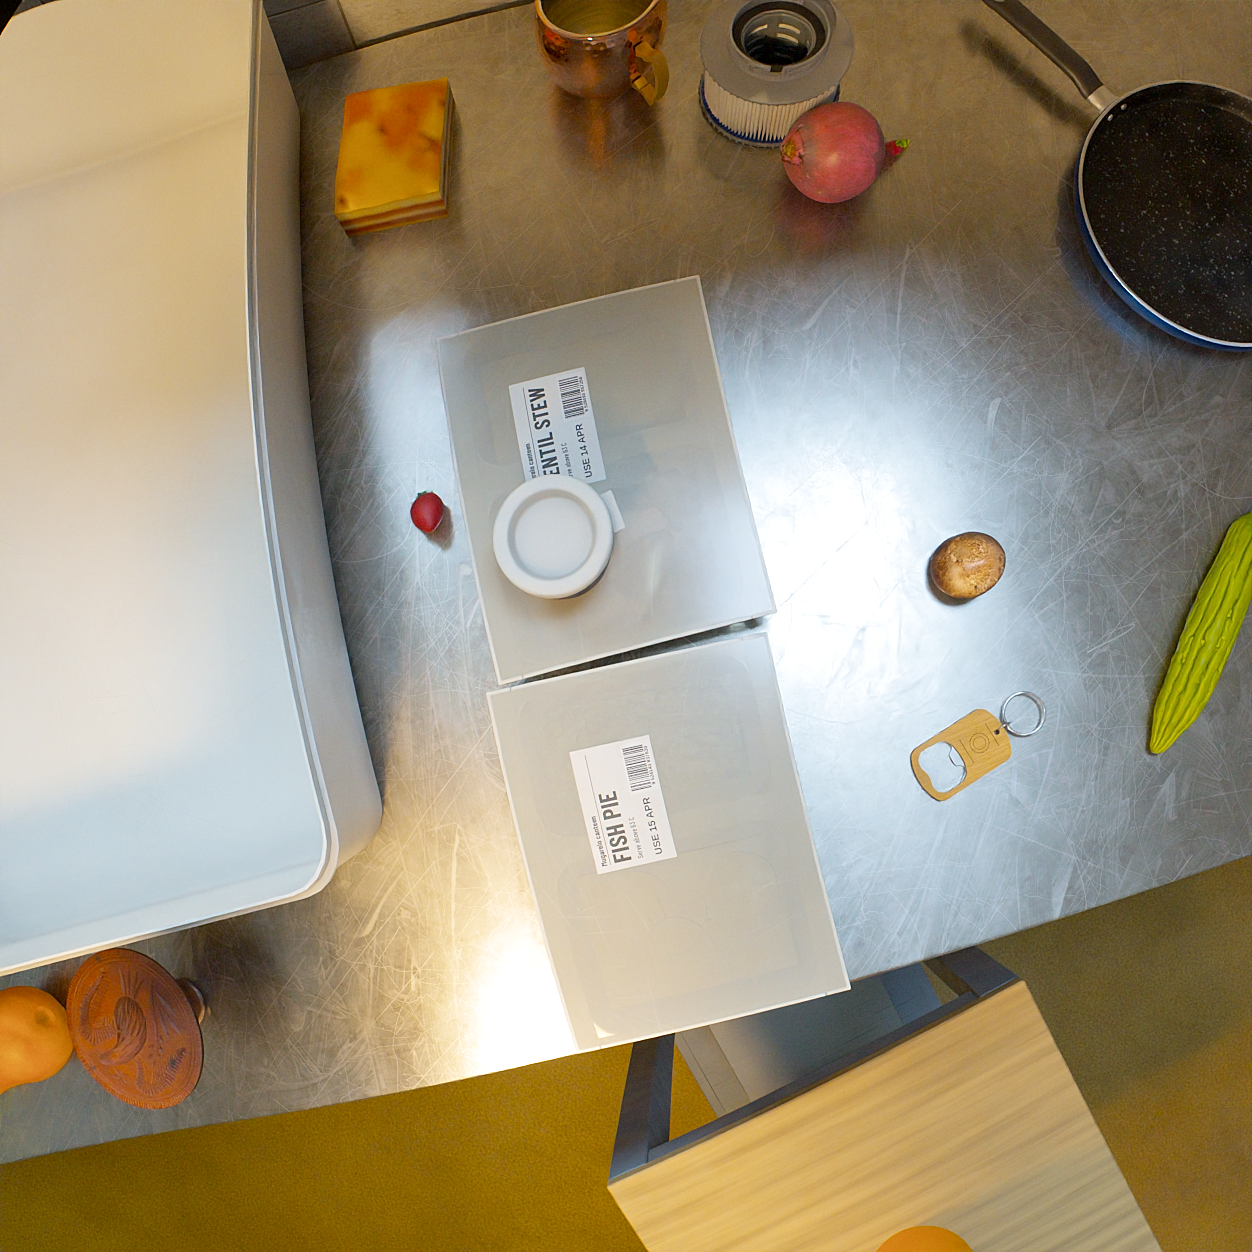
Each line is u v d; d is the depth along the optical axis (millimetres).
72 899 546
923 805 732
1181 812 784
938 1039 864
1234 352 822
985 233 772
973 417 760
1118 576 782
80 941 452
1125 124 799
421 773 640
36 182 552
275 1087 588
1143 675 783
